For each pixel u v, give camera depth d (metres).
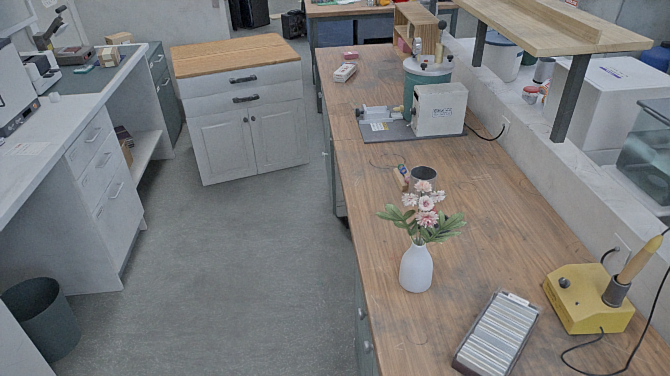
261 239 2.499
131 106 3.020
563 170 1.169
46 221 1.927
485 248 1.091
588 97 1.252
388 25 5.194
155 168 3.181
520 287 0.984
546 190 1.260
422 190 0.865
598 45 1.058
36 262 2.058
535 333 0.884
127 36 2.962
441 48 1.532
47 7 2.809
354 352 1.877
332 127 1.661
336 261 2.331
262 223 2.617
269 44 2.942
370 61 2.250
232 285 2.219
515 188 1.294
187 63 2.684
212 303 2.128
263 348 1.910
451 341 0.876
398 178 1.321
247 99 2.695
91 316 2.090
